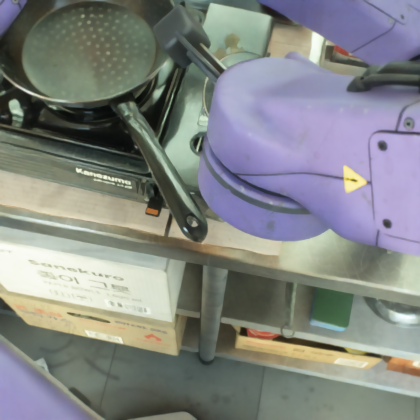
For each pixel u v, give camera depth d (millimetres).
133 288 937
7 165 760
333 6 422
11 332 1554
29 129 718
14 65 701
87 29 743
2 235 856
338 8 424
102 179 729
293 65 290
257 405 1486
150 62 722
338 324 1060
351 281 743
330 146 230
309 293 1120
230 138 254
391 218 219
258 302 1110
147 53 728
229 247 754
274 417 1474
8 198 776
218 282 916
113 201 778
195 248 756
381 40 449
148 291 936
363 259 754
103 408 1476
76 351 1536
